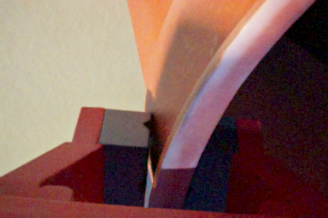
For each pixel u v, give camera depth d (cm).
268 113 27.2
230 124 15.6
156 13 17.6
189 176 13.3
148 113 15.8
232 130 15.4
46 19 29.4
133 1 20.5
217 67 12.0
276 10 11.5
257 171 14.0
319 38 30.1
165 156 12.9
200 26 14.1
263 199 13.8
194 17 14.4
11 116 31.8
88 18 29.8
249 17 11.7
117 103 32.7
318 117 27.4
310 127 27.0
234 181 14.6
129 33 30.7
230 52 11.8
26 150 33.1
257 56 12.0
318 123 27.2
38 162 13.7
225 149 14.7
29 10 28.9
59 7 29.2
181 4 15.2
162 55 15.6
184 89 14.0
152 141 16.1
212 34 13.5
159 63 15.7
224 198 15.1
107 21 30.1
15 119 31.9
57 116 32.4
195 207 15.2
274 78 28.7
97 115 15.6
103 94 32.3
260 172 13.9
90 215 11.0
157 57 15.9
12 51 29.9
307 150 26.2
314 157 26.0
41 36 29.8
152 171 16.5
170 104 14.7
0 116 31.6
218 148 14.7
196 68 13.7
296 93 28.3
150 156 16.5
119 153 14.7
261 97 27.8
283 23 11.7
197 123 12.6
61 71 31.0
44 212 11.0
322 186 25.1
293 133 26.7
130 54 31.3
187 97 13.8
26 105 31.6
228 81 12.2
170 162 13.0
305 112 27.6
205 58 13.5
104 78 31.8
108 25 30.2
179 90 14.3
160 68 15.6
